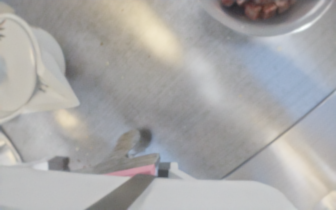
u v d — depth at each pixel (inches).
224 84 7.14
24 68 5.86
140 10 7.16
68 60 8.09
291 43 6.45
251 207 2.97
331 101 6.55
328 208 6.71
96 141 8.60
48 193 3.00
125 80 7.80
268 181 7.55
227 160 7.69
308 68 6.50
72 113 8.55
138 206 2.90
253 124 7.23
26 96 6.13
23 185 3.13
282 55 6.59
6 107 6.38
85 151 8.82
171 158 8.11
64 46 8.00
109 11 7.37
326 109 6.64
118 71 7.78
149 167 4.82
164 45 7.26
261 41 6.63
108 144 8.52
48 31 8.01
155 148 8.15
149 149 8.21
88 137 8.64
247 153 7.49
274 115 7.03
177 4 6.89
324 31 6.16
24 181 3.26
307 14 4.79
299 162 7.18
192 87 7.37
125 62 7.66
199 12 6.81
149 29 7.24
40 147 9.31
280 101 6.90
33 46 5.98
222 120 7.41
